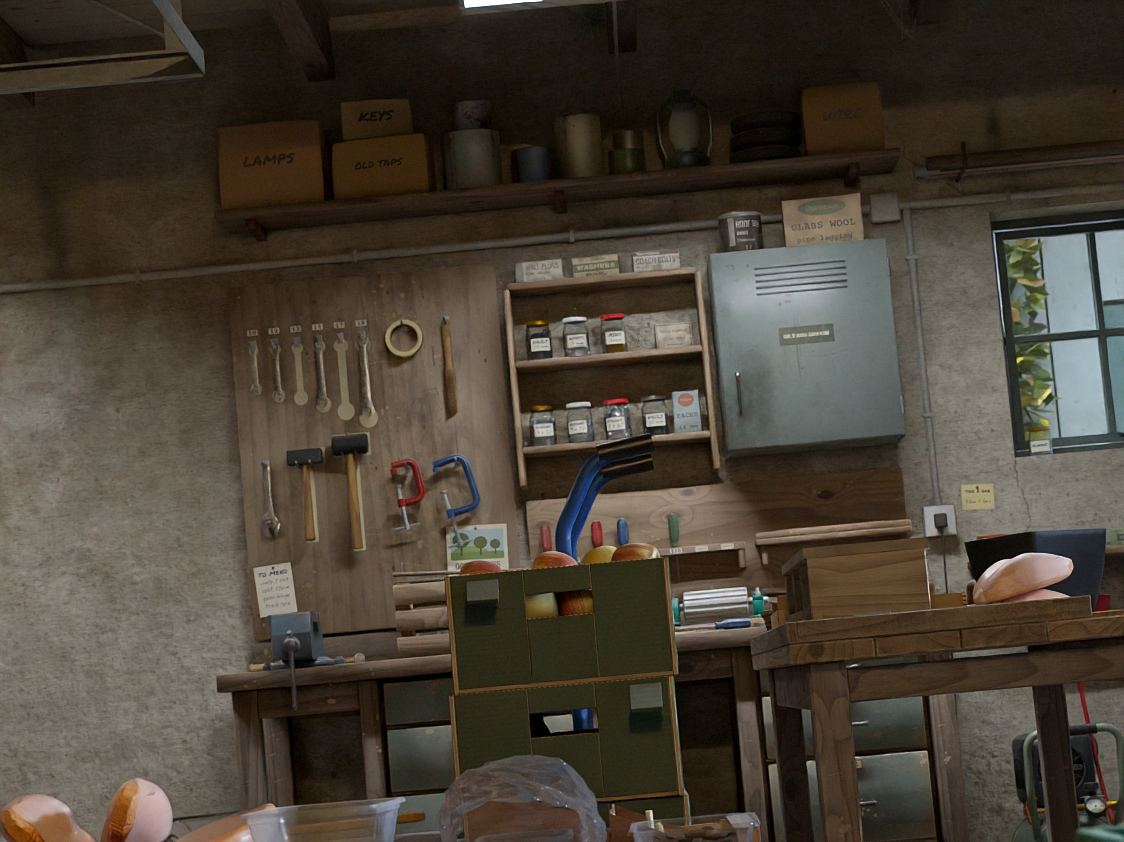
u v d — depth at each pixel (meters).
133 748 7.349
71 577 7.404
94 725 7.359
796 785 5.456
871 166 7.321
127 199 7.510
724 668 6.703
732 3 7.519
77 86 4.898
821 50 7.497
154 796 3.120
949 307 7.411
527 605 3.512
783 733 5.468
